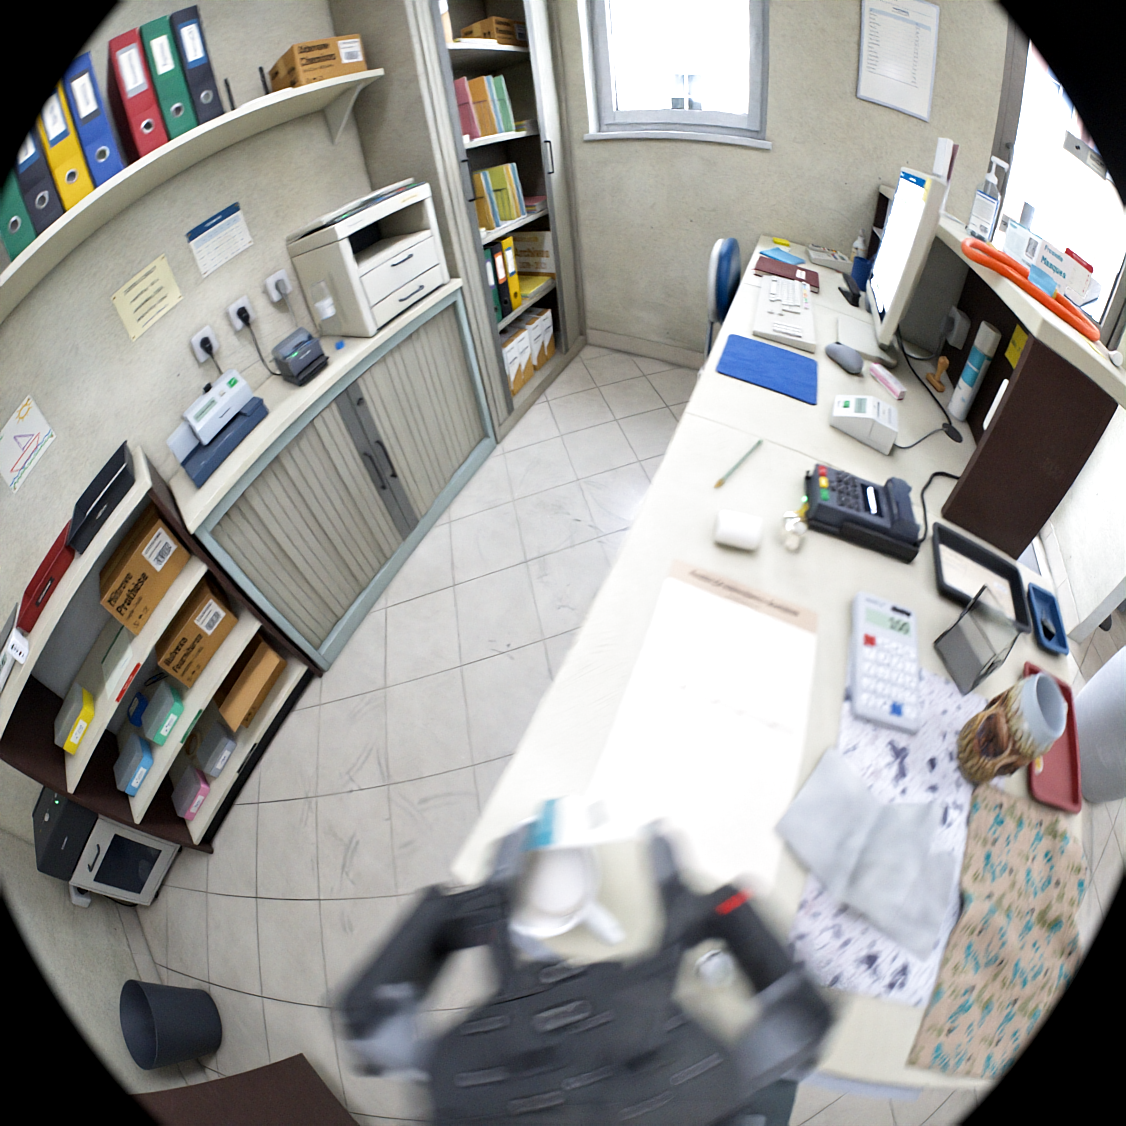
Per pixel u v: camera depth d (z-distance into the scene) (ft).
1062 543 2.987
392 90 2.867
